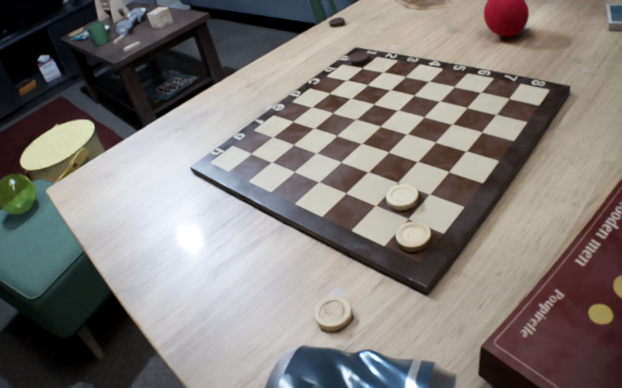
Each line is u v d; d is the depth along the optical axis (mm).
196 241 442
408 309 322
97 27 2200
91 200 546
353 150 480
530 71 522
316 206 426
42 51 3347
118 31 2242
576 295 243
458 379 267
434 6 748
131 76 2044
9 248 1207
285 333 333
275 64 719
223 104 656
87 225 507
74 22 3089
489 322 293
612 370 203
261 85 673
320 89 601
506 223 357
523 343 231
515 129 435
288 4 2617
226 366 322
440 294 324
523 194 376
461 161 421
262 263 397
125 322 1359
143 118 2135
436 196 394
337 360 270
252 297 370
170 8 2439
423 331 303
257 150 526
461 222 363
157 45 2058
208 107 661
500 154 413
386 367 259
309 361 266
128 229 483
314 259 386
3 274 1132
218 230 447
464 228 357
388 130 491
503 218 362
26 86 3167
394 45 668
